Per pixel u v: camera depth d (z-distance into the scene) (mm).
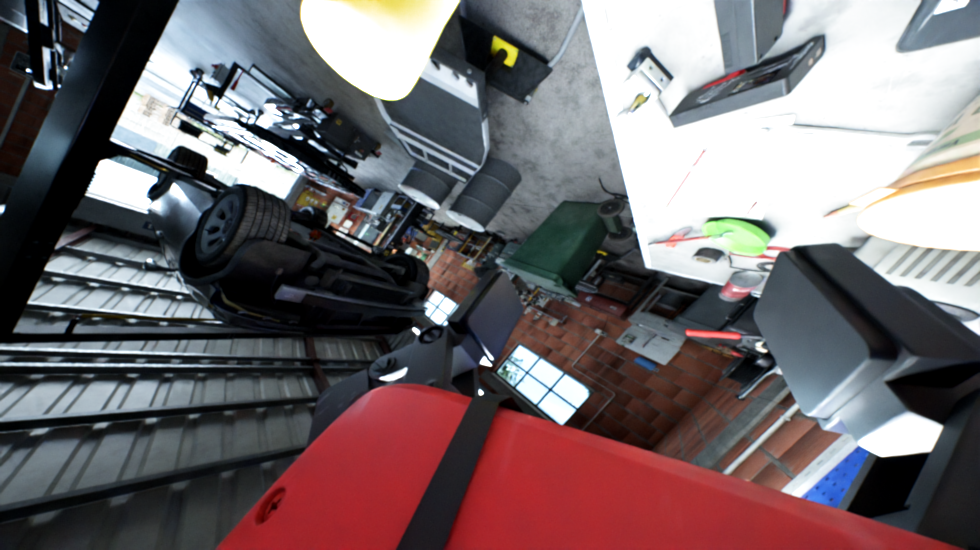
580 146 1623
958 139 205
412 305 2486
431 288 7088
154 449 2521
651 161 489
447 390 60
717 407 2108
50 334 2240
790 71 243
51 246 1953
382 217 5992
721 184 466
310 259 2181
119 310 4114
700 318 1945
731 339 1387
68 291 3954
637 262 3195
